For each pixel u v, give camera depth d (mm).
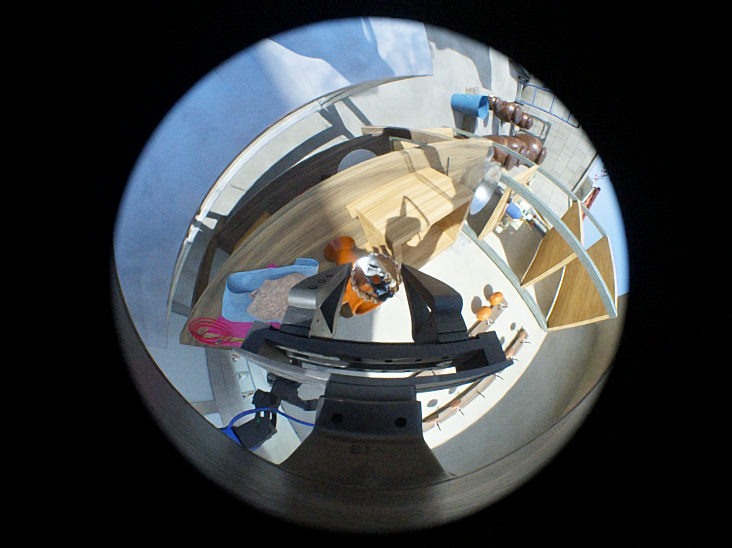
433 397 446
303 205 191
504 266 549
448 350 56
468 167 284
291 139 480
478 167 237
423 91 417
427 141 375
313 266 307
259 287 245
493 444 208
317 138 551
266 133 374
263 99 52
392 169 215
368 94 400
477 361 55
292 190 567
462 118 663
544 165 735
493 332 59
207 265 356
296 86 57
